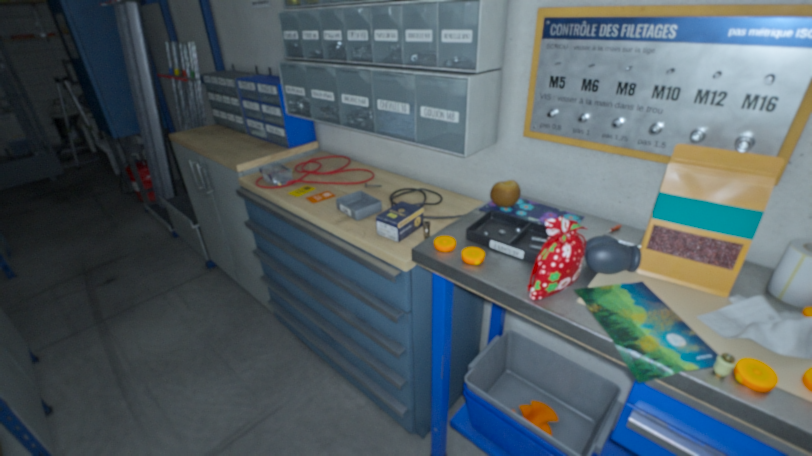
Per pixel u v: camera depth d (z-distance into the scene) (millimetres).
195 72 2142
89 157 4592
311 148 1737
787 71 636
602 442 937
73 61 2912
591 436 1092
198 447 1397
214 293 2197
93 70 2701
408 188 1329
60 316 2056
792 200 719
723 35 676
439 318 994
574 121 919
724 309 666
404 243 1026
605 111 863
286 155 1652
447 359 1082
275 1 1575
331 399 1564
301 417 1496
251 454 1371
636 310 680
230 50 1993
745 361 555
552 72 909
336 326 1392
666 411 653
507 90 1038
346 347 1340
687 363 576
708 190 677
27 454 1258
